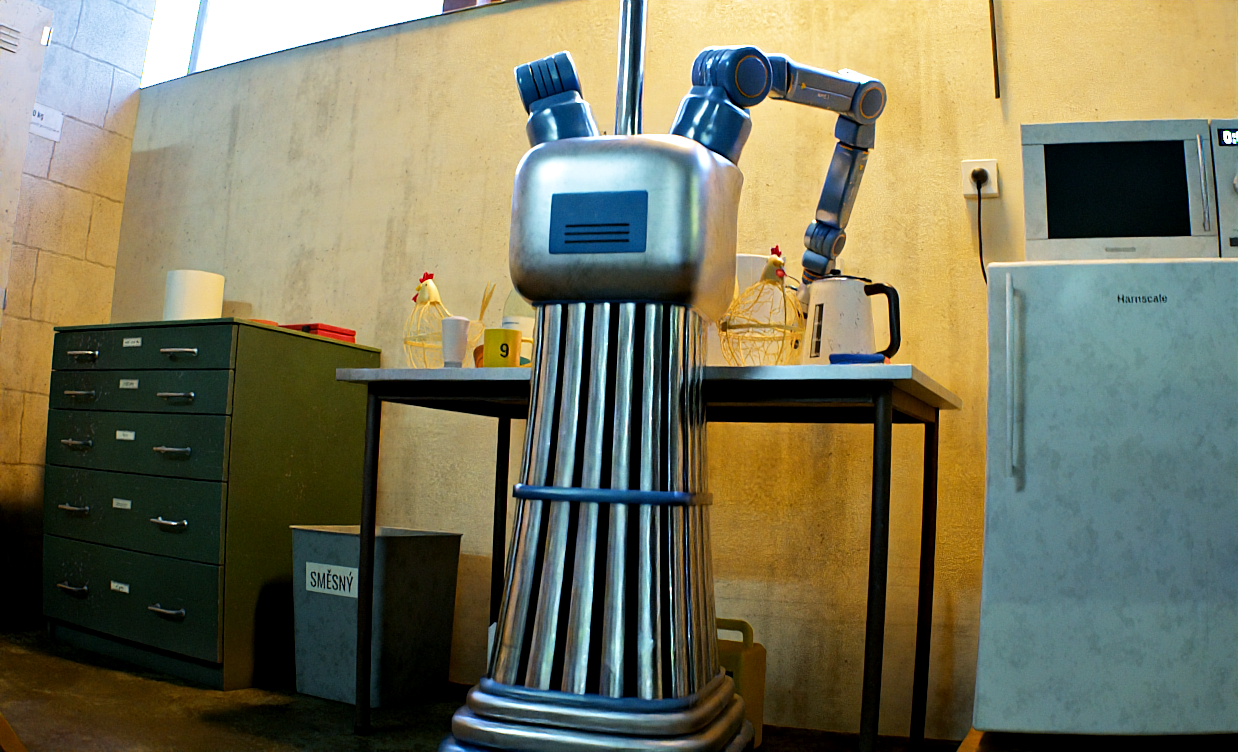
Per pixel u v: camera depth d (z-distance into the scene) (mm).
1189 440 1623
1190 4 2264
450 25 3167
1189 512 1609
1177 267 1662
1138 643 1617
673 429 1723
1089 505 1684
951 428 2418
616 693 1614
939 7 2539
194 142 3602
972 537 2367
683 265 1708
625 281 1724
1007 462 1711
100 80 3600
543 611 1681
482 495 2918
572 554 1716
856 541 2480
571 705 1616
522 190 1791
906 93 2553
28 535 3309
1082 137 1881
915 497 2434
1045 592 1697
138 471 2634
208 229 3508
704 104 1858
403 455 3044
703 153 1753
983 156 2456
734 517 2613
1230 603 1556
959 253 2456
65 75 3441
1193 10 2260
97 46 3571
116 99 3680
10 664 2338
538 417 1768
